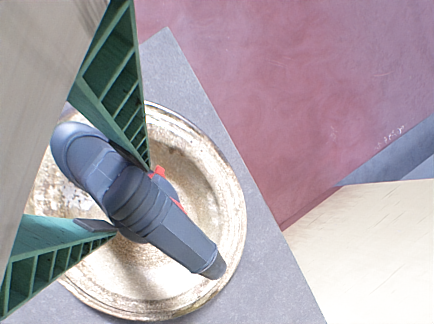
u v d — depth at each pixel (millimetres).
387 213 703
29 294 57
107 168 93
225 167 245
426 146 1223
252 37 752
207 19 689
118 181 85
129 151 77
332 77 902
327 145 1042
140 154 84
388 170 1216
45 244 55
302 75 865
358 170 1157
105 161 96
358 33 847
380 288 513
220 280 307
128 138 66
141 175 86
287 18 754
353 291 556
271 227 346
